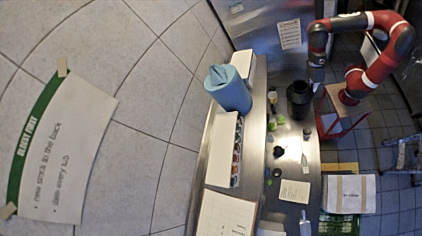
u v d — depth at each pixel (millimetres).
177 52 381
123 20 195
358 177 688
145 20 252
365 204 570
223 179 329
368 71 394
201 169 457
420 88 599
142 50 262
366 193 602
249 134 451
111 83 198
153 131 302
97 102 171
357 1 1615
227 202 366
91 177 147
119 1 168
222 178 332
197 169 436
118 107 216
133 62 243
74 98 128
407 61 721
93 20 130
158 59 313
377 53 354
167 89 350
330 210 693
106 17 154
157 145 310
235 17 605
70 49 105
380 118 1125
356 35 1792
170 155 349
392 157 874
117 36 192
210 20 576
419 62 518
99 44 158
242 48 818
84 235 94
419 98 637
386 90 1175
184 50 413
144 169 264
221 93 364
